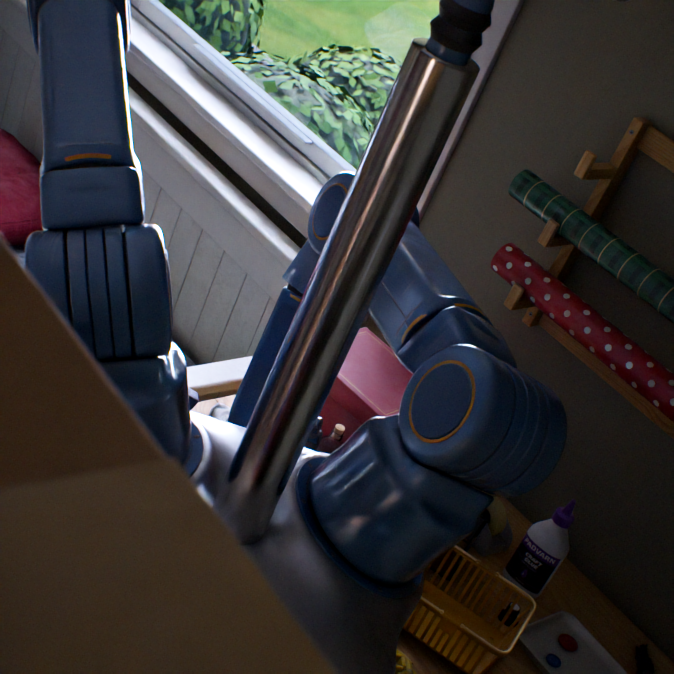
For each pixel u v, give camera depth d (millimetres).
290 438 945
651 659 1724
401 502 994
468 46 779
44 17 1060
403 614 1049
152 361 955
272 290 2162
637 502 1761
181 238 2345
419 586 1097
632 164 1697
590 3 1713
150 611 163
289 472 976
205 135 2352
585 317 1677
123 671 153
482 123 1877
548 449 1000
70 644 153
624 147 1667
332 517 1027
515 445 978
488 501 1034
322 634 966
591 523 1824
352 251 854
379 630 1008
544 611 1721
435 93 787
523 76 1811
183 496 185
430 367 1019
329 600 996
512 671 1590
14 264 222
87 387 200
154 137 2336
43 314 212
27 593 158
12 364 197
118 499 179
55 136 981
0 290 213
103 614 160
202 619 166
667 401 1592
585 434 1811
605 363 1662
